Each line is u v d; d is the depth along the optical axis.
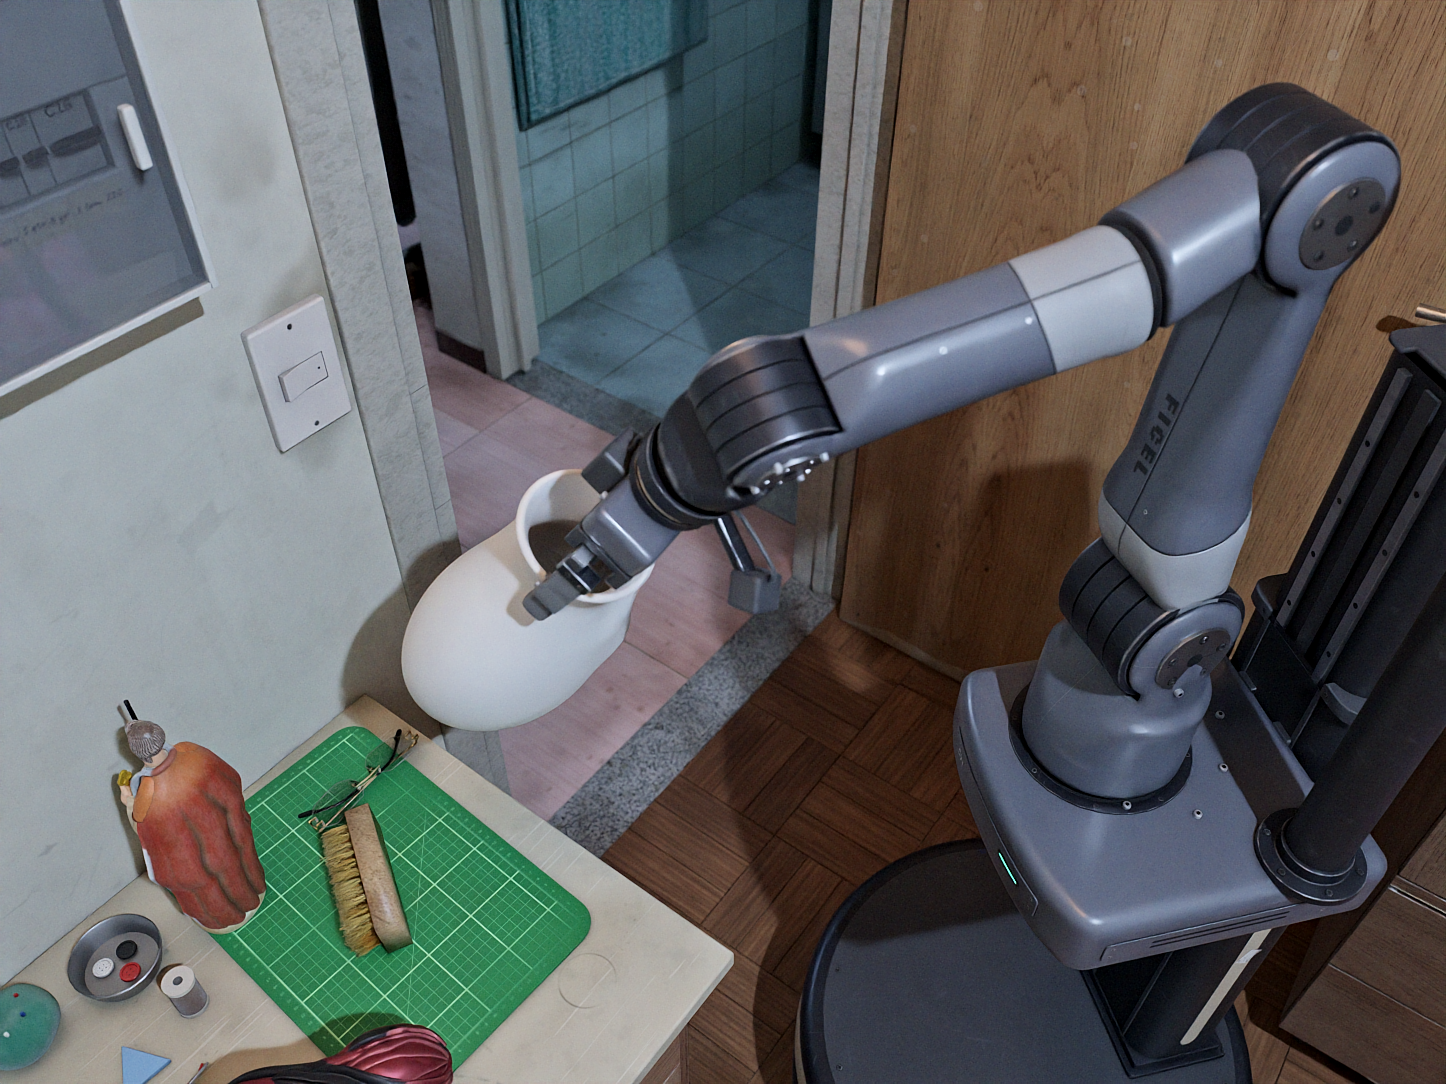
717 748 2.121
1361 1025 1.547
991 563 2.004
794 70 3.595
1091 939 0.921
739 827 2.000
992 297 0.634
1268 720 1.063
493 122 2.492
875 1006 1.512
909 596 2.181
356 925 1.010
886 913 1.608
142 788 0.903
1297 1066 1.706
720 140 3.435
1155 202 0.649
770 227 3.524
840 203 1.831
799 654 2.287
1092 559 0.914
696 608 2.373
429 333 3.089
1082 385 1.691
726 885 1.919
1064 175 1.526
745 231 3.504
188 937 1.041
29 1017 0.943
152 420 0.897
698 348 3.049
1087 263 0.642
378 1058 0.825
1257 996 1.786
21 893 0.984
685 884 1.920
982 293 0.636
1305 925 1.873
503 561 0.829
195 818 0.931
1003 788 1.007
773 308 3.194
